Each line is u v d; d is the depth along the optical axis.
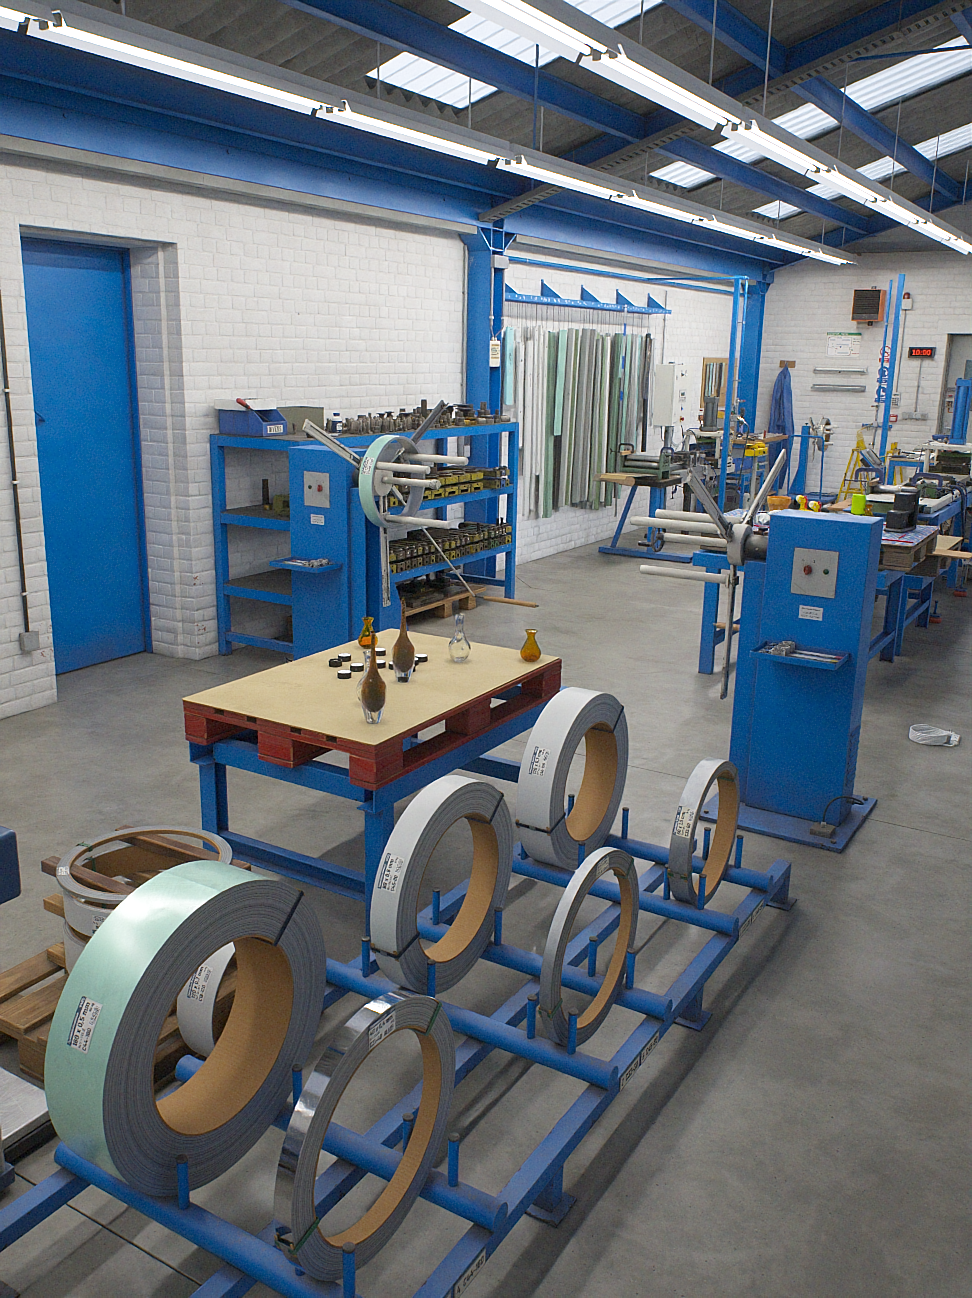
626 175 9.099
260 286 6.745
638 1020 3.204
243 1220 2.443
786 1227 2.453
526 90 6.381
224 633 6.836
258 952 2.468
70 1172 2.363
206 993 2.779
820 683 4.413
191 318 6.319
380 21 5.221
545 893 3.944
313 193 6.710
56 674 6.429
